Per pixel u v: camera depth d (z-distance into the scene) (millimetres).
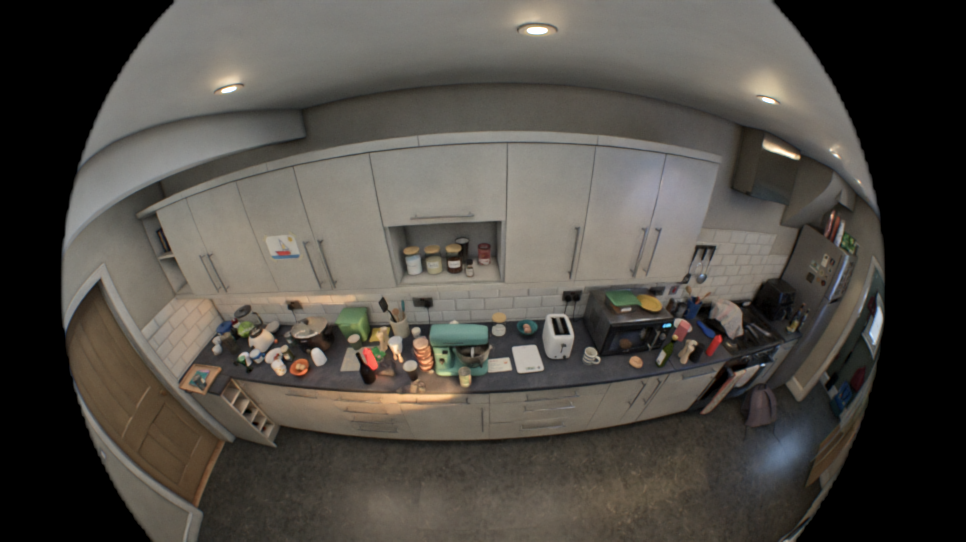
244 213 1133
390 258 1328
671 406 1803
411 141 994
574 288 1818
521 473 1779
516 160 1055
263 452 1801
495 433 1848
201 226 1148
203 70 263
